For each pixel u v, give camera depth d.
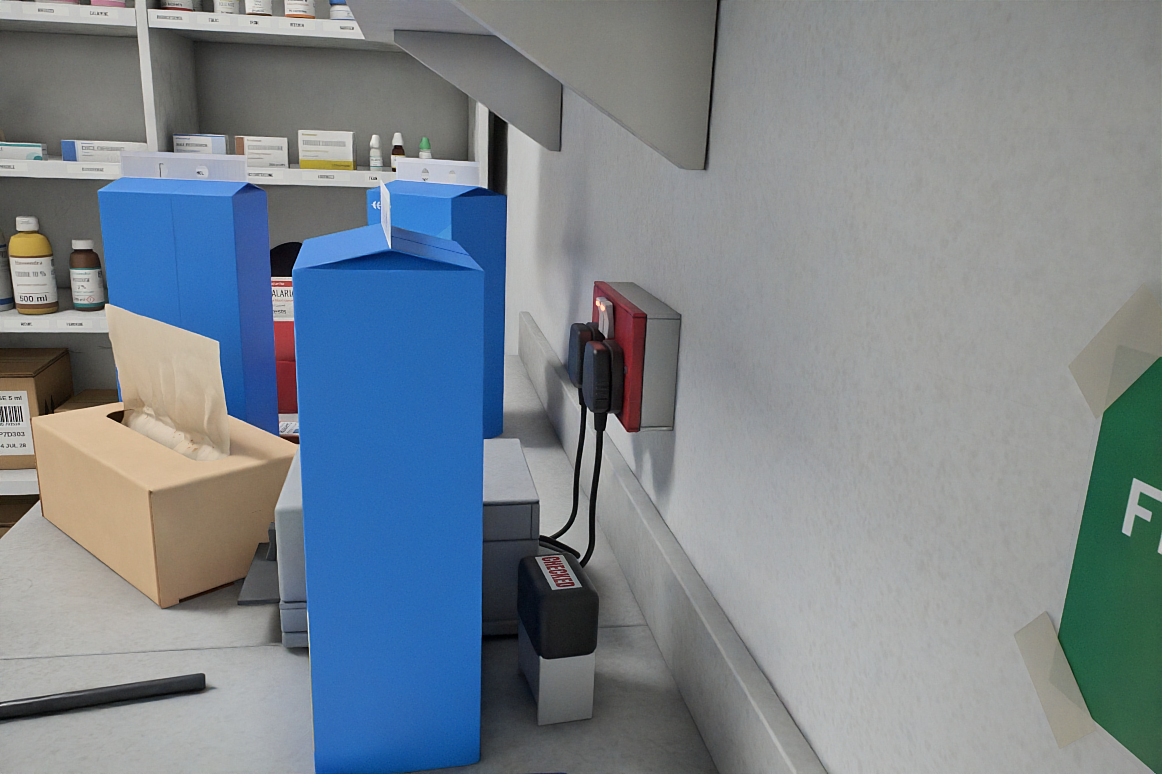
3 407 1.800
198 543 0.672
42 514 0.807
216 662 0.599
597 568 0.752
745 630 0.518
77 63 1.905
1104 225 0.246
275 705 0.557
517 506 0.610
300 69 1.978
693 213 0.607
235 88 1.967
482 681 0.590
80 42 1.895
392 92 2.022
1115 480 0.241
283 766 0.504
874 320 0.370
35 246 1.700
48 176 1.638
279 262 1.927
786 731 0.437
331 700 0.480
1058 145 0.263
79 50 1.899
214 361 0.678
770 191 0.476
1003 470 0.289
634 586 0.704
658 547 0.634
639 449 0.760
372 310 0.430
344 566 0.462
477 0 0.526
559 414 1.062
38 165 1.630
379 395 0.442
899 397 0.351
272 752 0.515
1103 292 0.247
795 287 0.446
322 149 1.739
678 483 0.648
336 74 1.993
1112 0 0.242
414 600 0.475
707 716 0.530
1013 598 0.285
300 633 0.609
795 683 0.451
